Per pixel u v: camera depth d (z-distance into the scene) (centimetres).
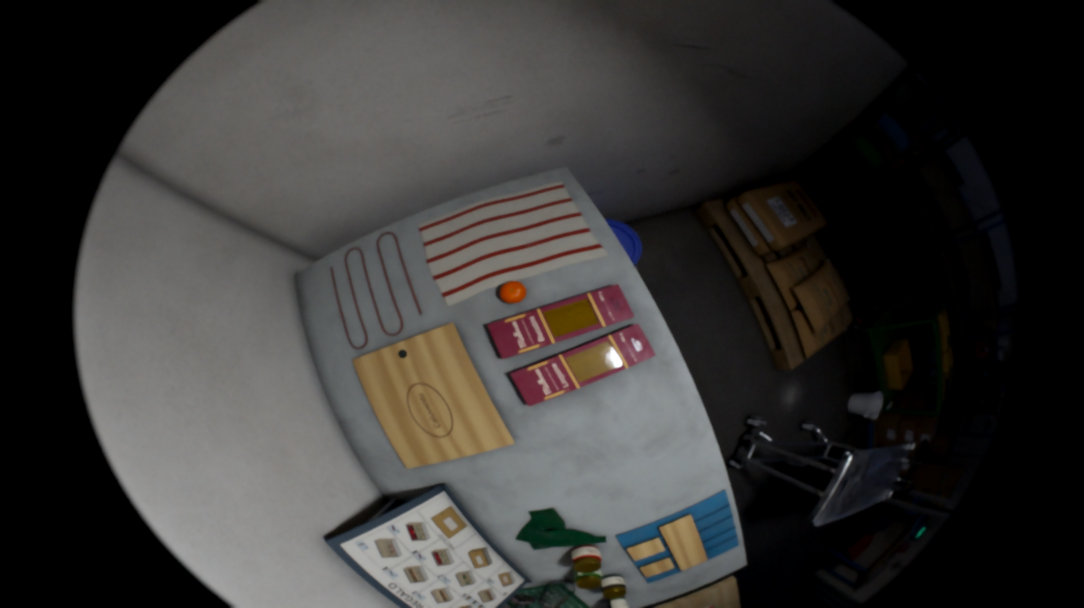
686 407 59.6
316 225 63.1
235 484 20.0
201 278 29.9
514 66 37.9
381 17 15.1
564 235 66.0
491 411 58.0
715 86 51.3
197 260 28.9
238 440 26.8
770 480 130.3
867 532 85.2
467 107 46.8
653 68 43.7
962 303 74.1
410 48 25.2
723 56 37.0
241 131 21.9
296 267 66.6
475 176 74.8
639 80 48.4
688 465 57.1
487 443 56.8
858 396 130.4
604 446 58.3
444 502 52.5
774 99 56.0
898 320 148.5
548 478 56.9
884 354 122.6
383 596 24.8
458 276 64.4
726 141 86.9
